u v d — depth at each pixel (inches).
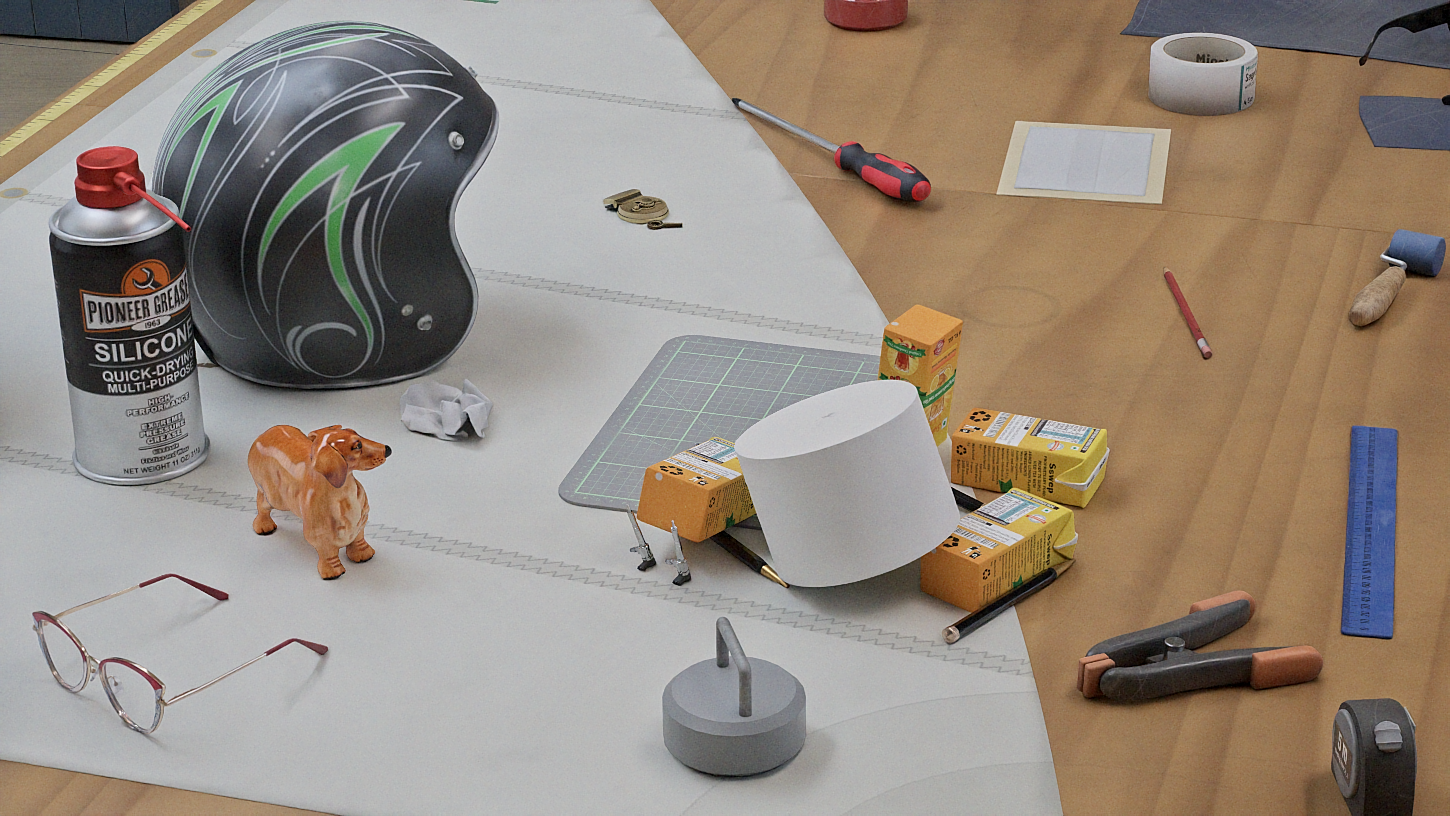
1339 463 83.54
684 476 77.68
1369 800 66.21
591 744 70.53
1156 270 96.25
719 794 68.51
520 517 81.09
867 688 72.71
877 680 73.05
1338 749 67.70
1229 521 80.46
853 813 67.73
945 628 74.55
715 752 68.63
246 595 77.29
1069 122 108.91
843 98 111.54
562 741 70.66
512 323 92.94
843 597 76.85
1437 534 79.65
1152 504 81.41
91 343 81.24
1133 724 71.10
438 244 86.75
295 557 79.15
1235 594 75.00
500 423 86.44
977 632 75.13
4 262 97.89
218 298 86.62
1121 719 71.32
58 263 80.73
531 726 71.29
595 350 91.02
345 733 71.10
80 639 75.31
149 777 69.42
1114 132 107.70
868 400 76.83
